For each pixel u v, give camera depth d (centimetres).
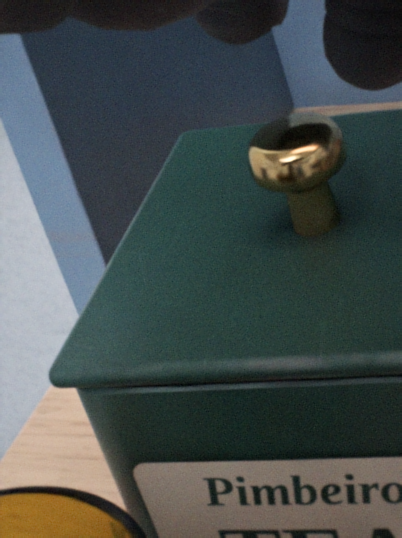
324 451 34.7
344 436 34.3
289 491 35.7
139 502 37.5
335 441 34.4
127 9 10.6
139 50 51.9
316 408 34.0
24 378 81.4
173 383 34.7
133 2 10.5
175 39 54.1
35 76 46.3
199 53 55.7
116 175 50.4
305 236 37.3
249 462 35.5
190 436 35.6
